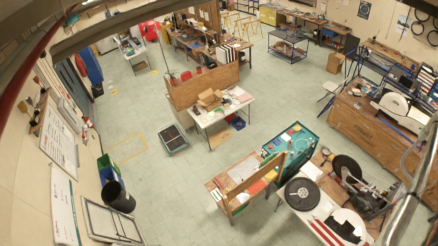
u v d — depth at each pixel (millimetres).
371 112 3052
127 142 4180
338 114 3537
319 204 2181
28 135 1465
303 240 2494
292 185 2384
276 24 7772
